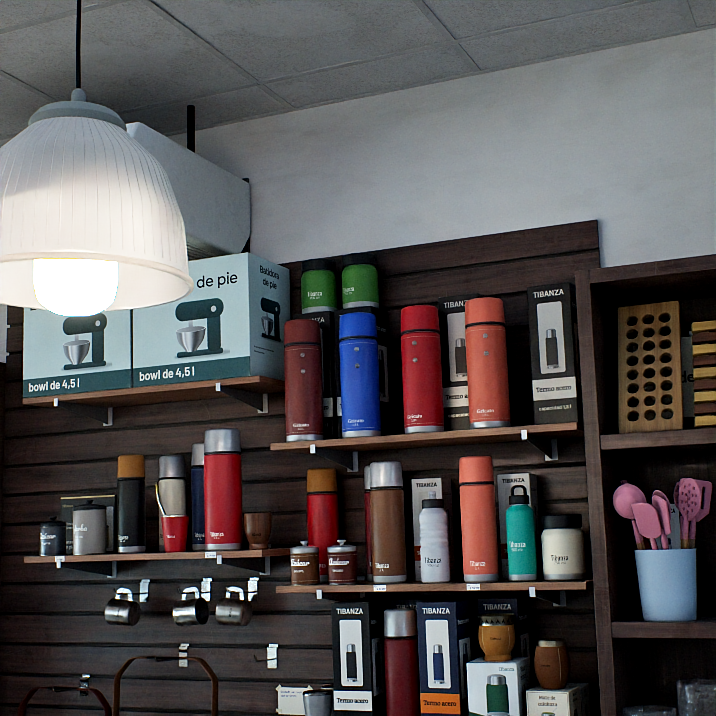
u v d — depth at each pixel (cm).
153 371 327.0
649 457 293.4
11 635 366.0
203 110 350.5
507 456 307.7
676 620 257.1
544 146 317.7
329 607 322.6
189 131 344.7
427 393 295.2
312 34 301.0
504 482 296.2
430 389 295.6
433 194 329.4
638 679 283.6
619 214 306.4
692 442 258.8
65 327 341.5
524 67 323.4
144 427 358.1
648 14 294.8
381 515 295.1
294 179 349.1
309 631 324.1
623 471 290.4
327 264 326.9
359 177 340.0
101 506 334.4
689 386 275.7
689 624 253.5
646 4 289.3
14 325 385.1
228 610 320.3
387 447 313.8
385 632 290.5
